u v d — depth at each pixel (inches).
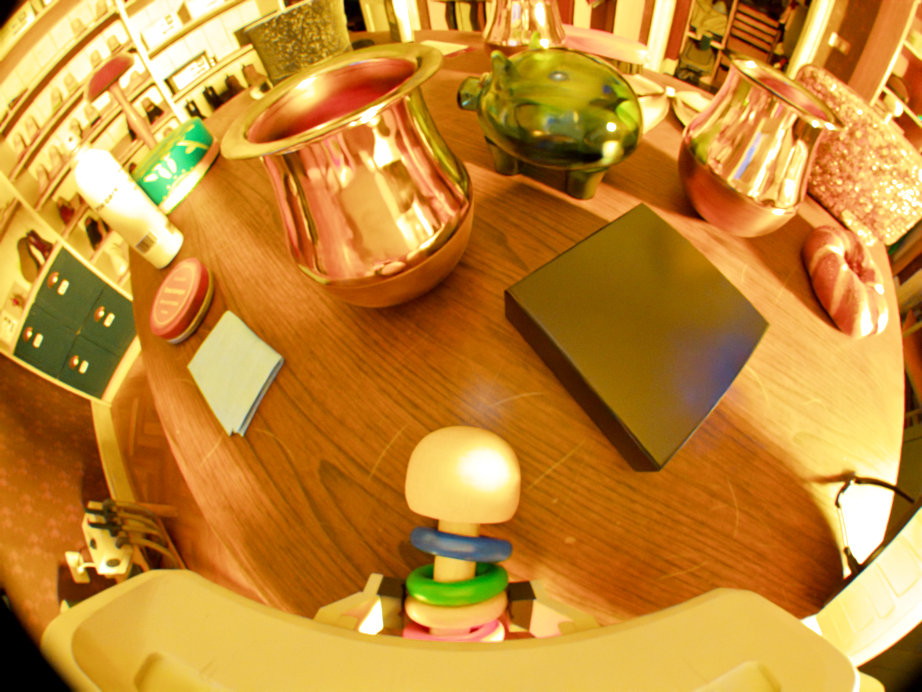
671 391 4.66
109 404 39.20
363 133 3.31
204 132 11.04
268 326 6.99
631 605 3.83
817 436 4.72
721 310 5.28
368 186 3.88
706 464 4.98
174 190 10.11
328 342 6.70
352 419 5.87
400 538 4.75
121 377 42.74
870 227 6.14
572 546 4.56
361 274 4.69
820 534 3.53
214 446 5.49
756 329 5.02
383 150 3.67
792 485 4.35
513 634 3.76
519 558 4.52
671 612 2.31
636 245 6.08
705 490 4.73
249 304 7.37
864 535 2.95
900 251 35.68
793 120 3.78
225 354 6.48
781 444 4.85
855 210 6.45
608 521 4.72
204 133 11.04
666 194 8.42
